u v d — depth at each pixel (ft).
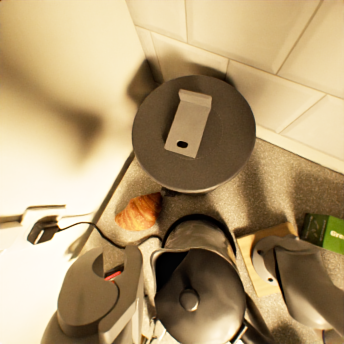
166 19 0.846
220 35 0.782
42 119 0.784
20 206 0.893
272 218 1.364
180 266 0.725
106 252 1.489
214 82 0.907
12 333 1.347
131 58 1.100
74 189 1.208
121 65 1.053
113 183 1.682
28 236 0.971
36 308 1.500
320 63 0.681
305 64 0.713
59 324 0.420
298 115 0.990
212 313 0.667
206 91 0.904
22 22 0.575
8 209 0.843
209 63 0.968
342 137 0.978
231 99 0.879
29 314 1.446
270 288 1.244
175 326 0.682
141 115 0.930
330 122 0.922
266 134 1.391
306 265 0.848
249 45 0.757
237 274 0.696
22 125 0.723
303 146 1.286
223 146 0.846
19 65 0.623
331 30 0.571
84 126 1.022
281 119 1.095
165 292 0.710
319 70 0.707
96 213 1.657
